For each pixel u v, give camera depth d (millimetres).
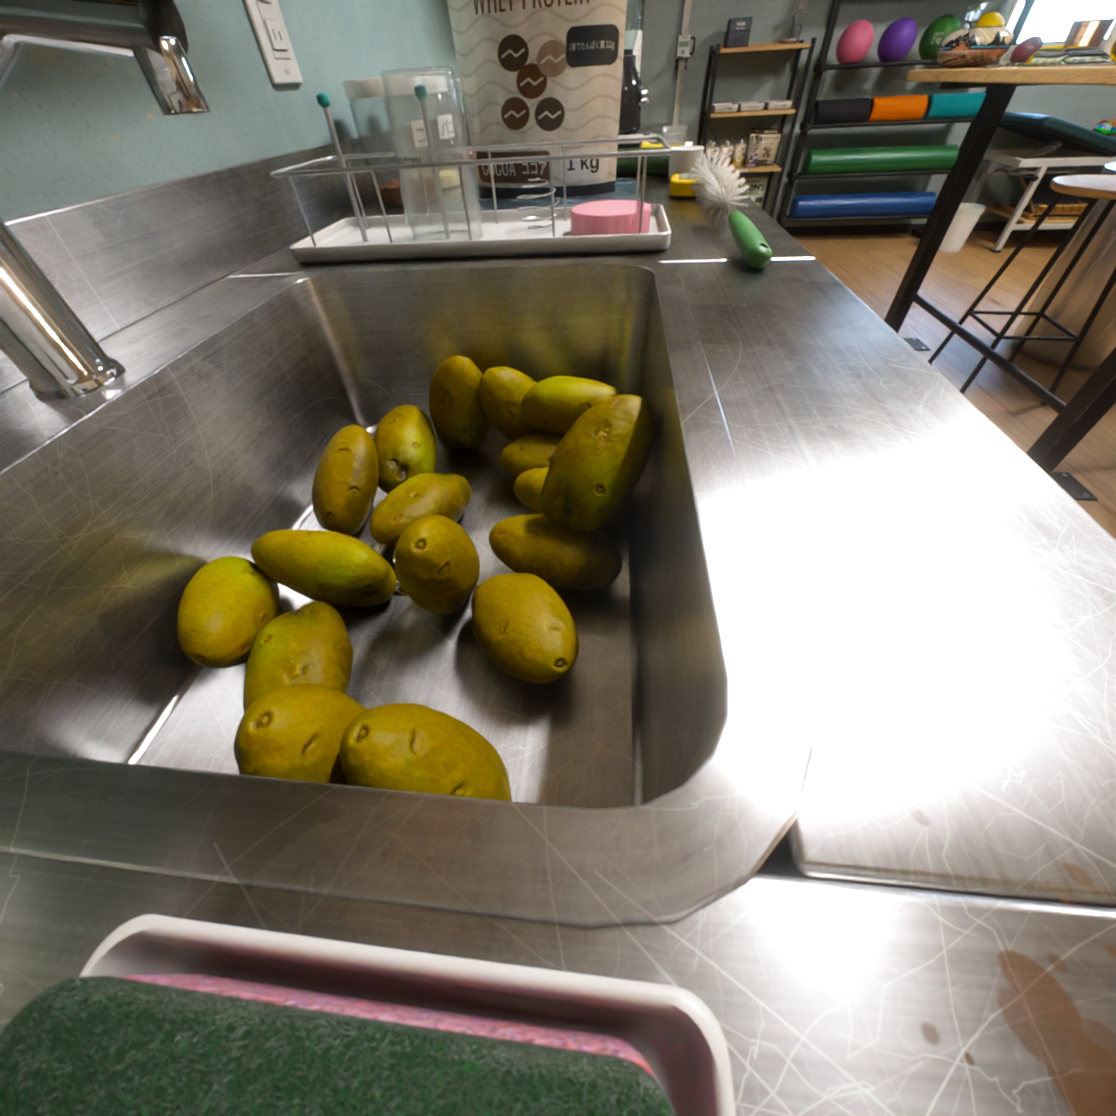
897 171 3104
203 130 438
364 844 103
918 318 2377
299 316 433
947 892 95
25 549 231
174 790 113
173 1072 57
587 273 420
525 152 628
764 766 110
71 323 271
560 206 616
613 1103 54
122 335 354
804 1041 80
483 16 554
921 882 95
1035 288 1524
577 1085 55
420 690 307
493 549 347
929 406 223
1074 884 93
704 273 385
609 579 336
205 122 440
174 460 311
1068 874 94
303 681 266
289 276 446
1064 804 103
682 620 187
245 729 182
